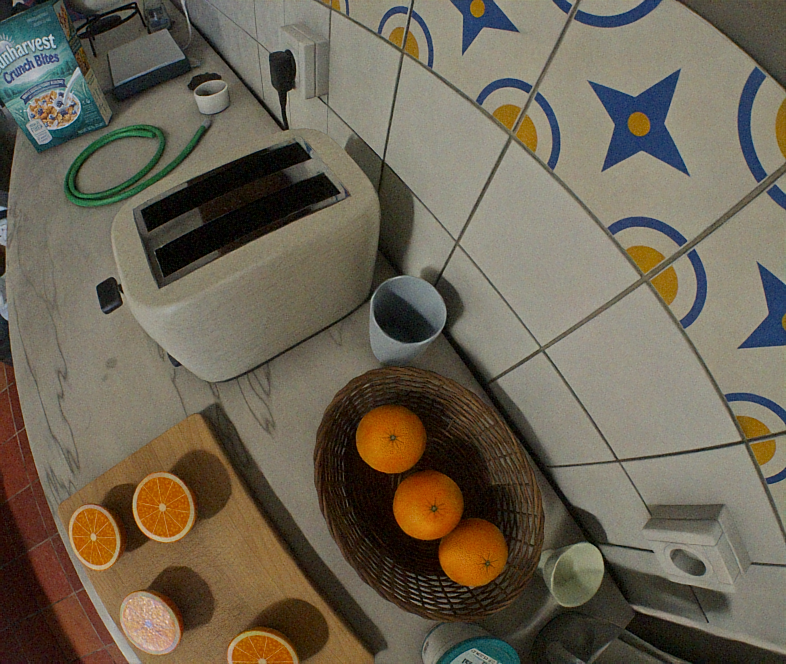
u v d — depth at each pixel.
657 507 0.258
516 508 0.398
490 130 0.236
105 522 0.271
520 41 0.170
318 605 0.309
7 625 0.678
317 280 0.325
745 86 0.084
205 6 0.592
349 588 0.339
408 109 0.297
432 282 0.439
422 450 0.350
